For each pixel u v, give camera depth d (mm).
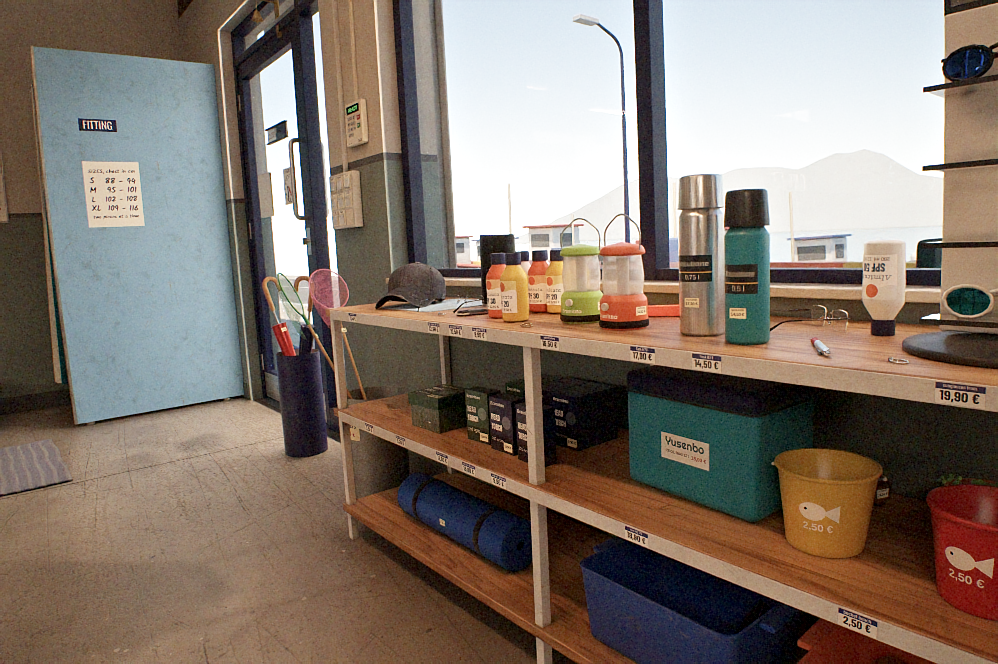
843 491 922
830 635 1022
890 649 1076
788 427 1109
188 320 4044
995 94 784
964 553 773
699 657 1087
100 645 1543
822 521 943
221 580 1856
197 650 1517
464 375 2236
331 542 2081
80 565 1970
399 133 2528
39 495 2598
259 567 1928
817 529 950
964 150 819
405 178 2536
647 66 1589
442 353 2275
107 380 3775
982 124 800
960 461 1083
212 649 1520
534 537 1344
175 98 3899
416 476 1950
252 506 2410
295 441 2963
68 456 3129
